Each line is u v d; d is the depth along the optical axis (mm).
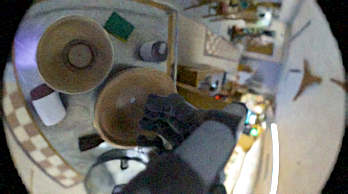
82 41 177
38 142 516
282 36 3166
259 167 2318
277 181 1123
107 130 235
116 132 273
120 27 218
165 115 147
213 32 2268
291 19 2156
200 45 2079
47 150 616
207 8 1743
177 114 119
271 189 1128
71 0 104
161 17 308
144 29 288
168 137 154
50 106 130
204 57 2386
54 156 695
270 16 2946
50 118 132
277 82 4242
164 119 154
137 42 291
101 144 320
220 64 3350
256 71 5051
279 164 1431
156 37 332
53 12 85
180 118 118
